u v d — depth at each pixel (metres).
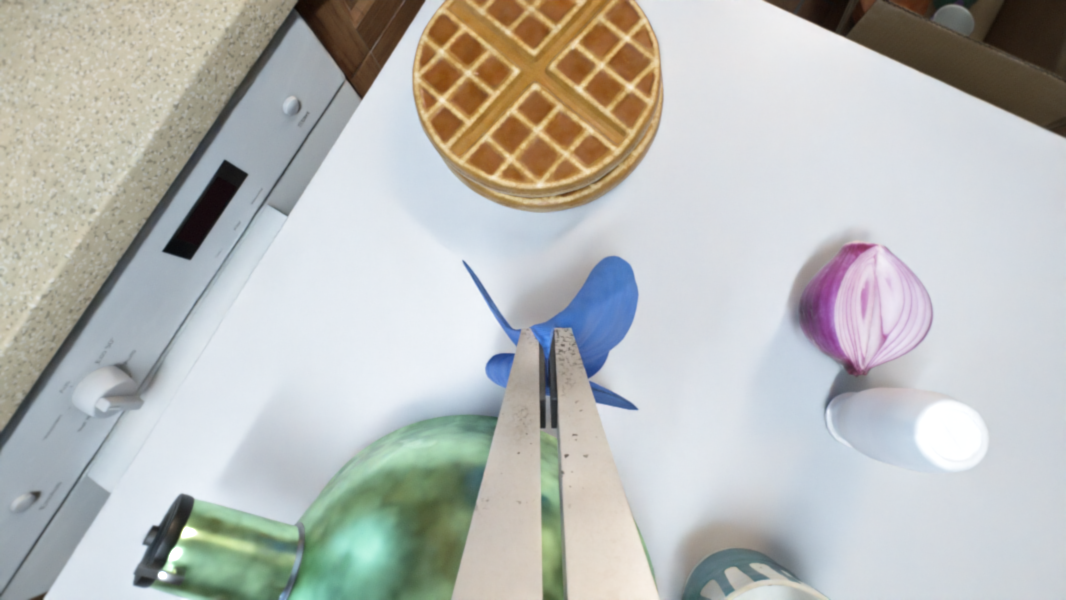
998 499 0.363
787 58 0.417
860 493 0.370
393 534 0.283
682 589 0.369
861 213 0.396
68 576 0.402
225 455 0.406
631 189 0.411
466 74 0.392
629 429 0.387
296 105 0.491
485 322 0.405
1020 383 0.372
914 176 0.397
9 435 0.412
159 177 0.395
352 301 0.415
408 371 0.404
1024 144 0.394
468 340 0.404
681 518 0.376
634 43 0.386
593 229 0.409
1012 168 0.392
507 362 0.261
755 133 0.410
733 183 0.406
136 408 0.470
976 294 0.382
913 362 0.379
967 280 0.384
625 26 0.390
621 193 0.411
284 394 0.409
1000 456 0.366
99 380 0.447
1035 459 0.364
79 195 0.370
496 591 0.127
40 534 0.499
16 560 0.488
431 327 0.408
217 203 0.474
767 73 0.416
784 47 0.418
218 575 0.275
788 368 0.385
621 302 0.249
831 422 0.371
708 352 0.390
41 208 0.370
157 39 0.382
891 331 0.338
